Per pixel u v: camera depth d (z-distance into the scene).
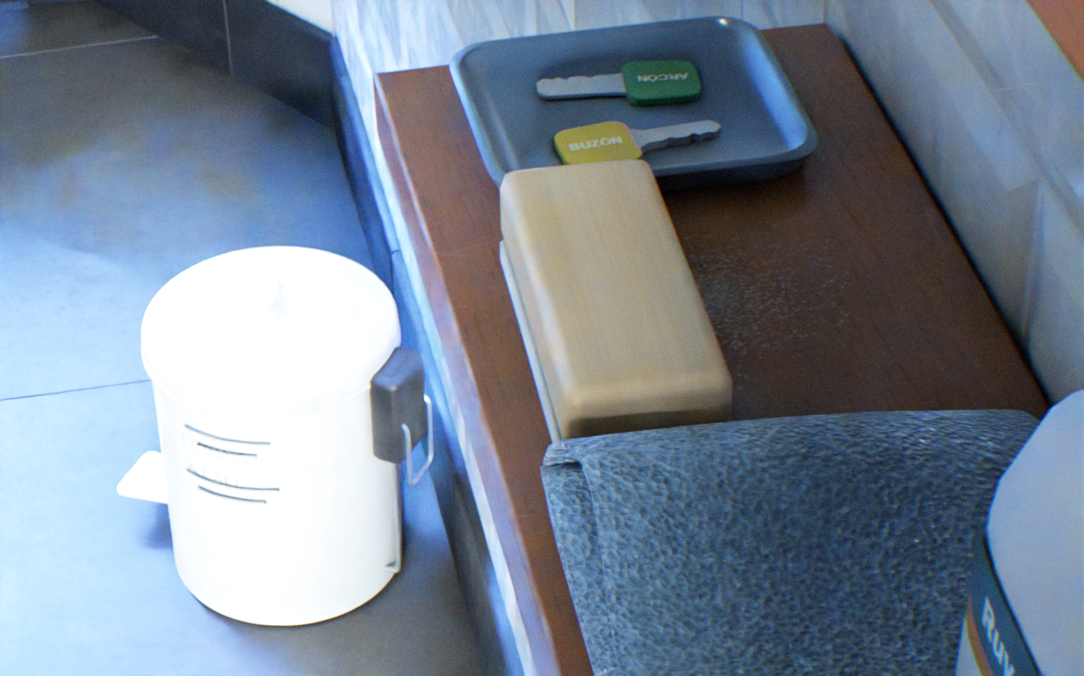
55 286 2.493
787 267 0.749
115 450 2.296
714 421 0.667
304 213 2.536
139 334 2.420
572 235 0.715
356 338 1.975
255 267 2.049
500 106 0.822
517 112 0.818
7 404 2.364
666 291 0.690
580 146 0.794
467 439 1.999
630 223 0.716
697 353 0.668
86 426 2.326
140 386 2.360
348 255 2.475
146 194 2.593
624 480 0.639
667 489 0.638
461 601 2.097
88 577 2.175
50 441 2.316
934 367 0.706
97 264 2.512
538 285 0.701
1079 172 0.646
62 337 2.431
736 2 0.994
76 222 2.571
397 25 2.055
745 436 0.649
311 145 2.626
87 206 2.590
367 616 2.098
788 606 0.630
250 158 2.621
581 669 0.636
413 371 1.973
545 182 0.736
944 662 0.610
